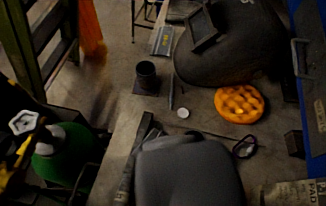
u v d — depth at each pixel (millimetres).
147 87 619
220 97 618
